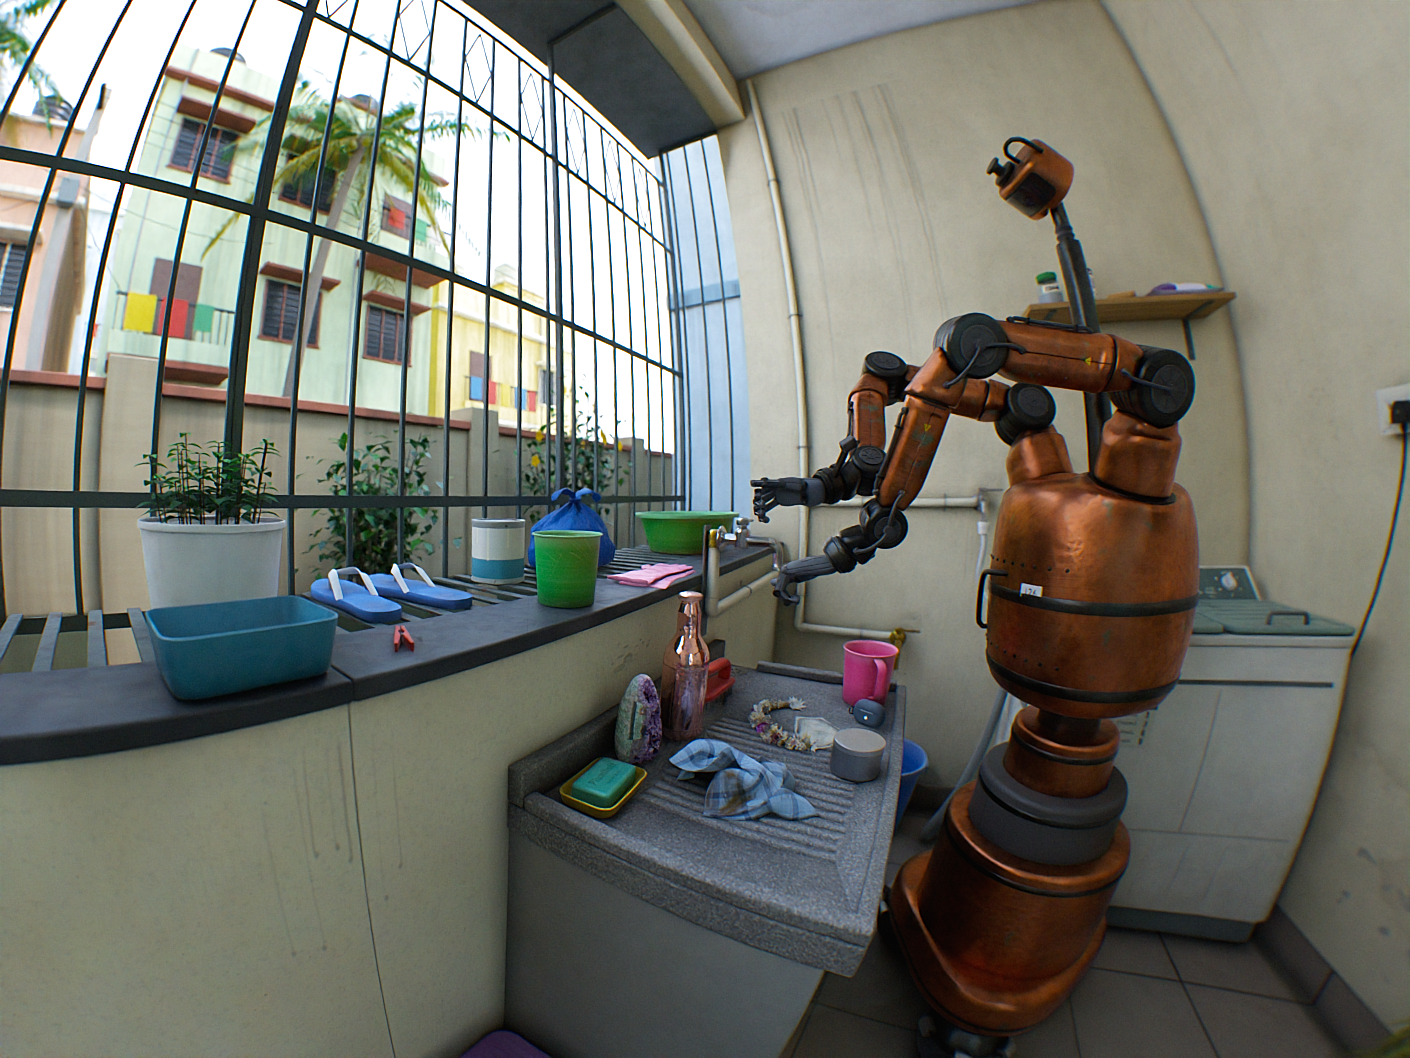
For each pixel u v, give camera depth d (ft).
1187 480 2.035
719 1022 1.091
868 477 2.278
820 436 5.042
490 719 1.864
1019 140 1.553
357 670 1.480
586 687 2.351
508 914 1.893
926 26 3.443
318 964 1.209
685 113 5.540
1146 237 2.149
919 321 4.187
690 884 1.289
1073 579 1.400
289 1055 1.028
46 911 0.674
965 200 3.637
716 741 2.068
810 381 5.125
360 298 2.903
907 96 3.879
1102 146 2.292
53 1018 0.557
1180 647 0.963
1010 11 2.578
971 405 2.364
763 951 1.069
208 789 1.077
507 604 2.499
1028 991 0.884
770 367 5.478
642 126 5.932
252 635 1.221
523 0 3.893
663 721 2.446
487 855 1.829
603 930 1.517
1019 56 2.706
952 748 3.625
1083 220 2.666
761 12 4.175
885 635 4.300
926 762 3.371
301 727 1.301
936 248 3.965
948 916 1.528
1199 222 1.642
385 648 1.723
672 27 4.107
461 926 1.698
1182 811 1.058
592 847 1.589
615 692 2.557
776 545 2.996
